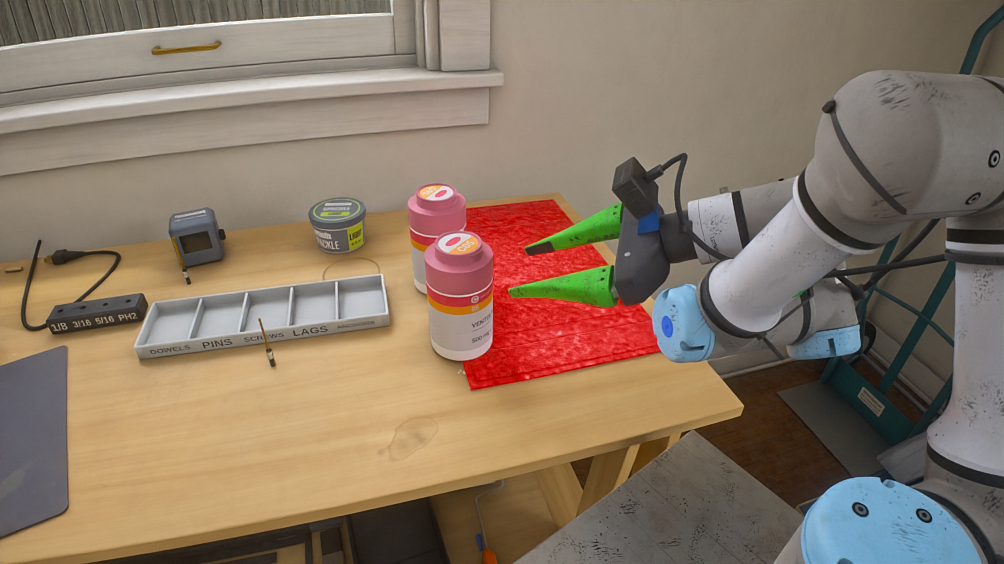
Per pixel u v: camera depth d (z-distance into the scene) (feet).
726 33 3.451
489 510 3.345
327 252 2.857
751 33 3.502
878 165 0.750
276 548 3.060
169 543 1.509
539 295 1.818
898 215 0.758
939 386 5.153
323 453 1.791
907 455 3.483
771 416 5.161
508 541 3.171
